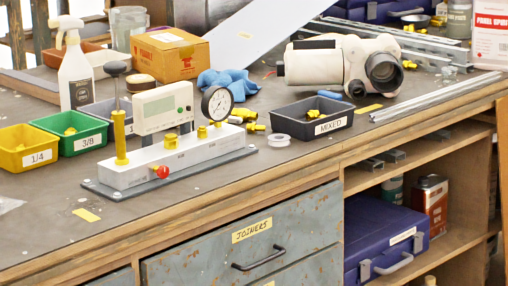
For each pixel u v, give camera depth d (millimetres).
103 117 2614
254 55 3014
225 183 2231
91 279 2187
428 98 2695
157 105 2301
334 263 2552
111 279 2059
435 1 3591
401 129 2630
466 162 3045
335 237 2531
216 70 3029
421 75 2949
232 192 2254
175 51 2908
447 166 3099
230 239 2272
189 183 2235
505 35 2925
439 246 2992
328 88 2853
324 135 2495
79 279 2026
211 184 2227
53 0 5933
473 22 2968
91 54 3074
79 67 2595
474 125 2980
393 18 3528
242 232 2293
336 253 2548
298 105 2587
